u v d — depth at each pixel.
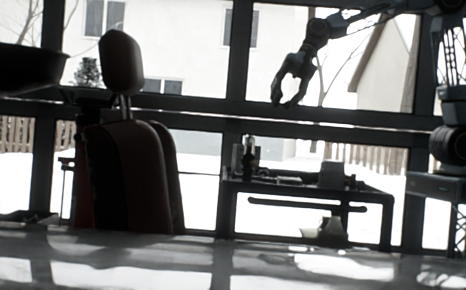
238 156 2.858
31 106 3.099
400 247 3.120
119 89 1.690
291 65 2.492
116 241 0.927
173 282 0.752
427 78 3.098
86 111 2.596
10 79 1.826
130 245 0.905
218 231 2.239
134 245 0.907
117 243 0.912
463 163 2.656
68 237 0.929
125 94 1.761
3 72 1.797
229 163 3.106
